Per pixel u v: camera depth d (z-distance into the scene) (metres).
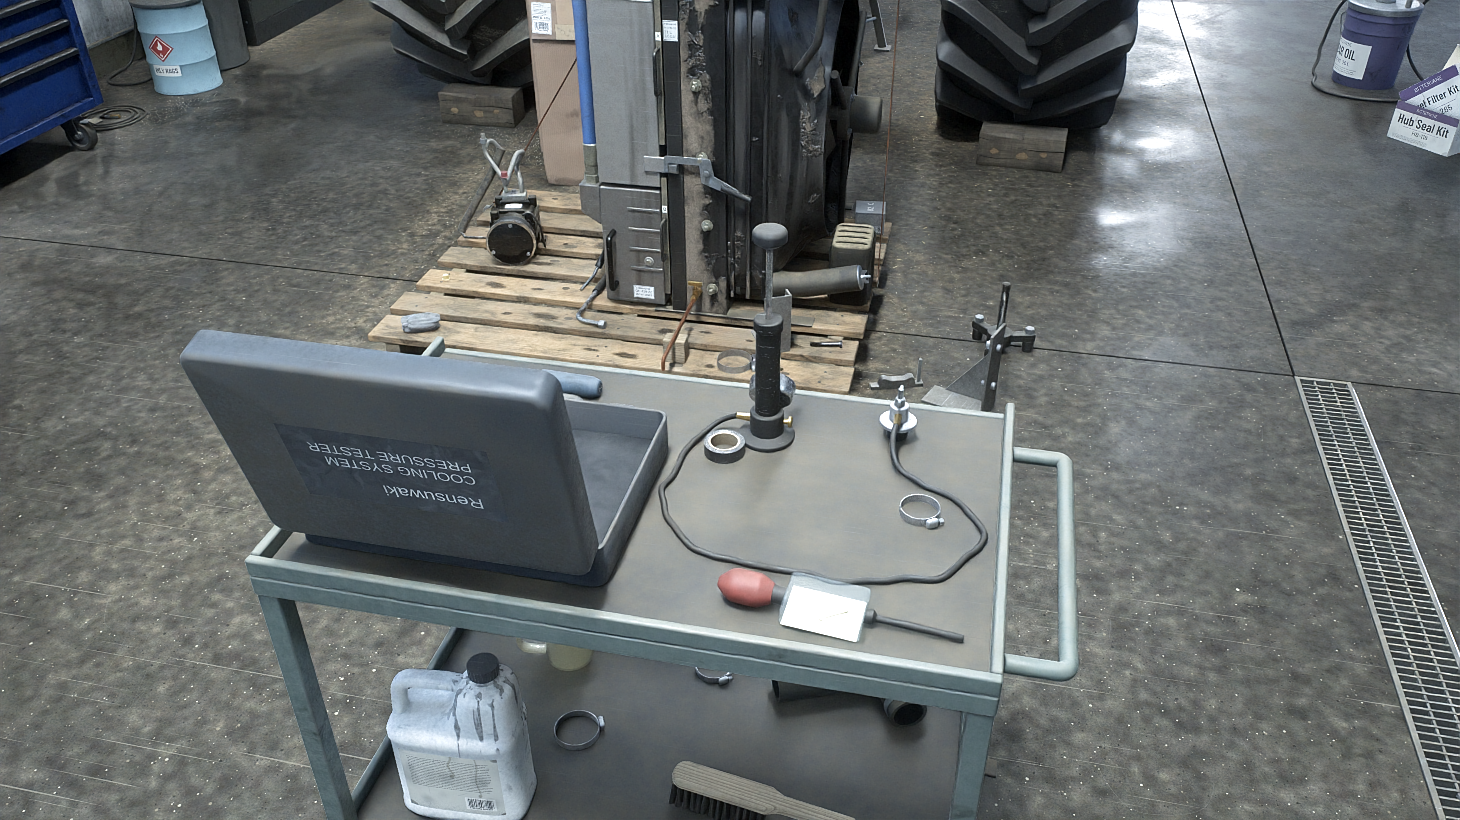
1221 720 2.270
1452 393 3.240
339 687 2.349
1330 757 2.195
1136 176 4.516
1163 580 2.604
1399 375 3.312
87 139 4.748
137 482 2.916
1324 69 5.596
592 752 1.836
